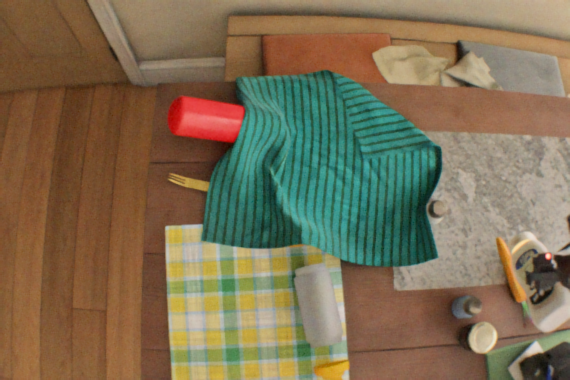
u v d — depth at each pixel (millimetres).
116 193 1681
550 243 881
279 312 844
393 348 828
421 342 830
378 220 894
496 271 866
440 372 814
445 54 1345
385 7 1357
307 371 814
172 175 916
